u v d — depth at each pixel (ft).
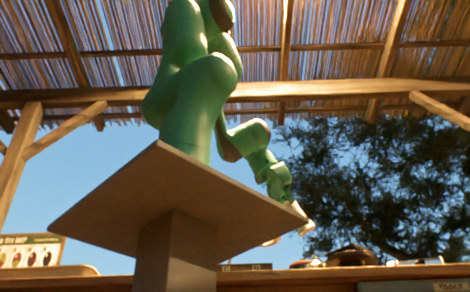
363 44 8.746
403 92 8.815
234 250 2.750
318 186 15.843
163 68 3.189
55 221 2.406
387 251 17.011
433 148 14.274
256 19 8.327
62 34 8.020
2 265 6.431
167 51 3.222
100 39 8.566
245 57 9.021
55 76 9.245
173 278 2.070
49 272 3.712
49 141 8.175
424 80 8.969
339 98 8.901
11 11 8.047
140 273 2.244
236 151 4.248
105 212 2.309
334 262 3.878
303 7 8.156
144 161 1.947
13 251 6.572
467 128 8.308
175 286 2.057
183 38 3.222
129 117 10.135
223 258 2.846
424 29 8.609
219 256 2.818
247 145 4.285
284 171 4.196
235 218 2.406
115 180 2.064
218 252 2.767
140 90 8.894
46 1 7.504
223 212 2.347
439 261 4.939
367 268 3.539
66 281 3.503
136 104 8.863
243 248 2.730
